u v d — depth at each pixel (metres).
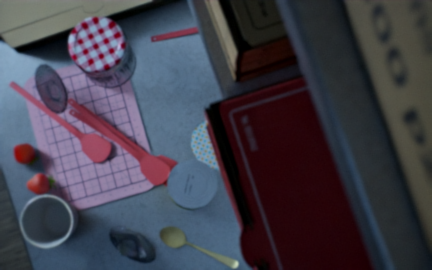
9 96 1.328
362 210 0.352
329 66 0.356
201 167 1.211
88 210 1.306
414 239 0.347
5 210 2.205
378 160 0.351
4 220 2.201
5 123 1.323
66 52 1.336
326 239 0.605
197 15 0.779
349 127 0.352
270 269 0.602
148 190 1.309
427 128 0.289
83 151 1.312
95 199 1.305
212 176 1.211
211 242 1.299
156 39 1.336
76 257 1.297
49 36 1.301
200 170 1.211
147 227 1.302
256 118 0.616
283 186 0.609
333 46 0.357
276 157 0.612
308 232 0.605
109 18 1.308
